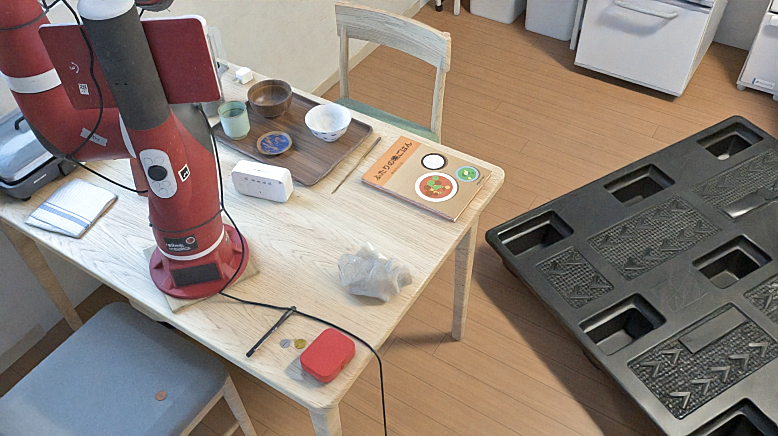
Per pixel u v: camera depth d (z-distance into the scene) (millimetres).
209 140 1274
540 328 2141
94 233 1519
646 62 2840
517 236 2280
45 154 1583
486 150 2731
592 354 1907
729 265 2263
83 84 1121
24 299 2051
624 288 2062
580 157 2689
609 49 2896
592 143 2745
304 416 1954
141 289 1406
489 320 2166
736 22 3119
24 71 1119
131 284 1416
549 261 2150
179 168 1210
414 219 1524
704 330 1953
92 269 1447
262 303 1368
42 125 1191
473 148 2742
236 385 2028
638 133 2781
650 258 2143
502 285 2261
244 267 1419
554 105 2922
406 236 1490
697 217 2266
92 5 987
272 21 2541
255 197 1585
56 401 1515
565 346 2093
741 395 1809
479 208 1544
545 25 3263
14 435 1467
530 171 2640
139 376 1554
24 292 2041
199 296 1369
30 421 1483
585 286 2078
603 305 2021
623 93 2969
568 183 2589
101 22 983
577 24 3101
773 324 1960
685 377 1856
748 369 1869
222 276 1387
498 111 2903
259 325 1337
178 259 1339
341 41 2137
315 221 1528
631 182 2446
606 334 2096
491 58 3179
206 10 2233
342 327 1329
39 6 1107
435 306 2209
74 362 1584
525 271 2117
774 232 2203
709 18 2645
